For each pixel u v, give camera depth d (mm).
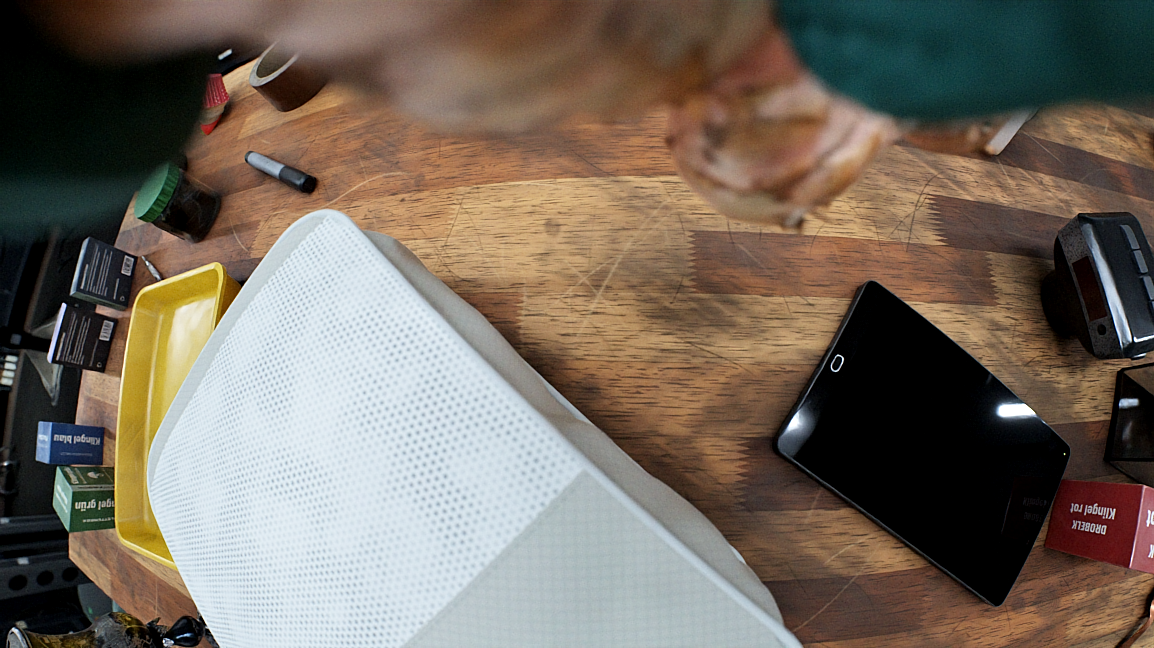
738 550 203
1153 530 97
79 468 257
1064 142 211
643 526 119
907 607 175
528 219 268
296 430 137
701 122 57
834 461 196
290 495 131
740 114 51
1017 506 164
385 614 115
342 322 146
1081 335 156
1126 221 132
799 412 205
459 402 135
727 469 214
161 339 317
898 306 207
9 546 695
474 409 134
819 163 57
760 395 220
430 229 280
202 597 133
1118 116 202
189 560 137
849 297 223
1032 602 152
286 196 321
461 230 275
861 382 202
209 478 140
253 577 125
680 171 76
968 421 184
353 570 119
